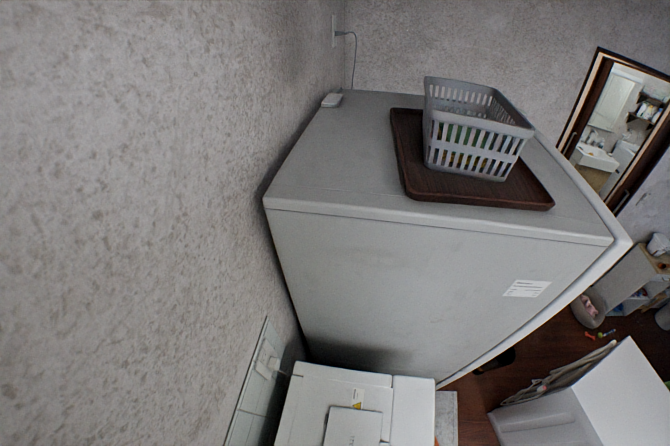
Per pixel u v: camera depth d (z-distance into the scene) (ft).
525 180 1.285
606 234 0.980
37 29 0.243
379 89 3.932
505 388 4.809
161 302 0.710
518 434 3.424
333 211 1.183
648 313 5.406
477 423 4.336
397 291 1.582
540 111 3.500
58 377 0.342
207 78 0.796
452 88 1.597
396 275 1.458
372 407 1.641
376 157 1.465
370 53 3.534
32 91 0.271
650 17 1.855
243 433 1.294
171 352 0.748
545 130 3.698
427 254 1.283
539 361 5.138
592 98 5.437
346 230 1.258
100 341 0.470
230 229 1.136
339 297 1.761
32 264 0.314
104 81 0.420
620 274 5.209
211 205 0.965
